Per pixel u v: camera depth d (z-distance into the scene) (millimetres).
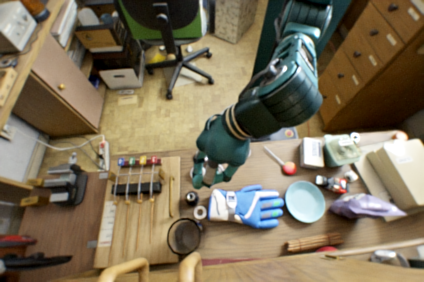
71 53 1309
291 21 373
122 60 1434
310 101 220
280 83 215
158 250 516
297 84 213
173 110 1563
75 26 1261
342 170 641
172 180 566
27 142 1269
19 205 1172
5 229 1078
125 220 549
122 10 1101
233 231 557
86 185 631
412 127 1388
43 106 1129
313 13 360
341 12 552
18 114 1171
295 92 214
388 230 558
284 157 661
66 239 561
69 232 569
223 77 1727
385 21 875
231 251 533
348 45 1115
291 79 210
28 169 1253
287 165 634
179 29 1179
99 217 589
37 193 620
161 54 1858
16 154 1187
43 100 1084
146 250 516
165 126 1496
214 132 307
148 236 531
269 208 562
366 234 553
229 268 335
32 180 592
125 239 504
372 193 593
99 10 1411
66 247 551
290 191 597
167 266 516
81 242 558
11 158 1153
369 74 989
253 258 481
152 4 964
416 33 751
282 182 622
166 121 1516
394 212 476
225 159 304
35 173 1303
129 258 507
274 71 231
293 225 564
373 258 359
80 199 602
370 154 630
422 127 1319
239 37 1939
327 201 595
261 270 290
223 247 538
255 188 594
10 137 1123
